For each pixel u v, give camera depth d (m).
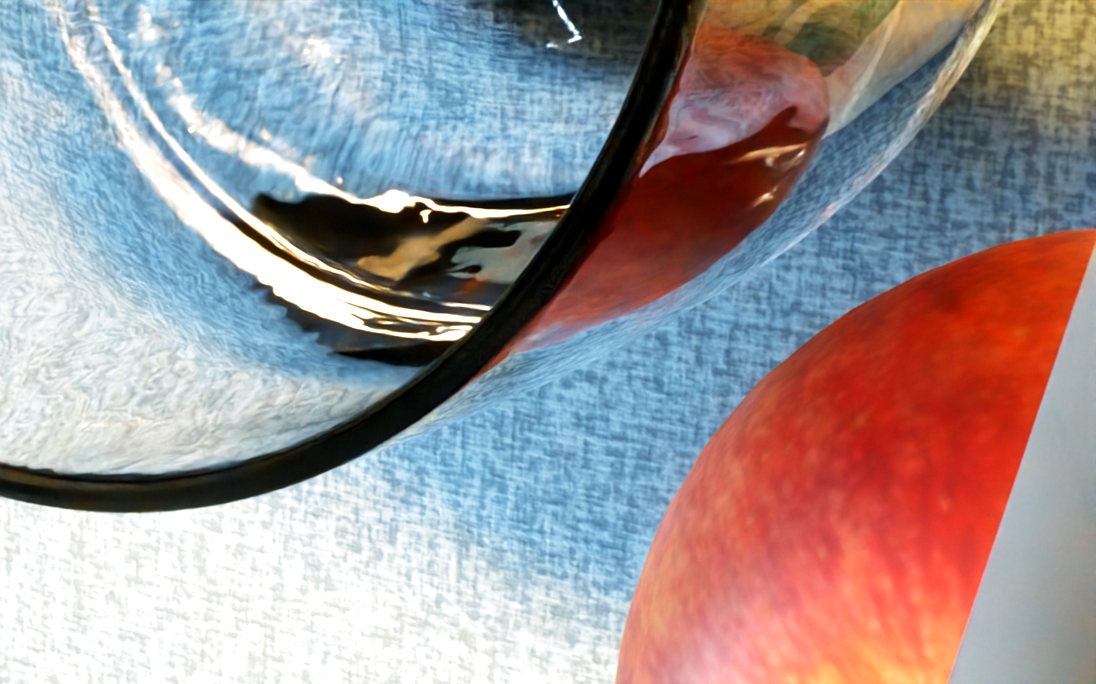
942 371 0.152
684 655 0.157
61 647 0.267
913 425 0.150
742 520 0.156
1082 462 0.085
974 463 0.146
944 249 0.209
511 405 0.234
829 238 0.215
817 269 0.216
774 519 0.154
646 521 0.228
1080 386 0.086
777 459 0.156
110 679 0.264
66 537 0.264
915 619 0.146
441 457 0.238
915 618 0.146
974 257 0.166
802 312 0.217
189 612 0.257
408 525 0.242
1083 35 0.201
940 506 0.146
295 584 0.250
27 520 0.267
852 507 0.149
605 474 0.230
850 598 0.148
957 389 0.150
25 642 0.270
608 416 0.228
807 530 0.151
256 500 0.251
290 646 0.251
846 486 0.150
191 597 0.257
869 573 0.148
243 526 0.252
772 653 0.151
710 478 0.163
